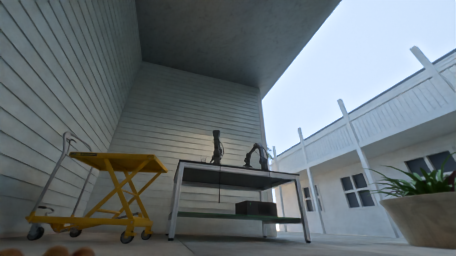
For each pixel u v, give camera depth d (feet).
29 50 3.912
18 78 3.781
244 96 14.384
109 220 4.016
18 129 3.975
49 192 5.401
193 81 13.587
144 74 12.608
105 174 8.888
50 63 4.549
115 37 8.070
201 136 11.482
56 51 4.682
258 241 5.866
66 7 4.766
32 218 4.017
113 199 8.472
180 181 5.713
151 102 11.668
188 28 10.889
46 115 4.723
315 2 9.434
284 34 11.037
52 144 5.121
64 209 6.367
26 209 4.597
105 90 8.001
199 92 13.236
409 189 7.391
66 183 6.221
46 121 4.741
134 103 11.286
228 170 6.379
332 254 3.275
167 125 11.180
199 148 11.017
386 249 4.648
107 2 6.865
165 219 8.676
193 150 10.861
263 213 6.898
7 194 3.961
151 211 8.668
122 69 9.555
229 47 11.953
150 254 2.578
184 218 8.937
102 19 6.713
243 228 9.499
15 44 3.560
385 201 7.385
